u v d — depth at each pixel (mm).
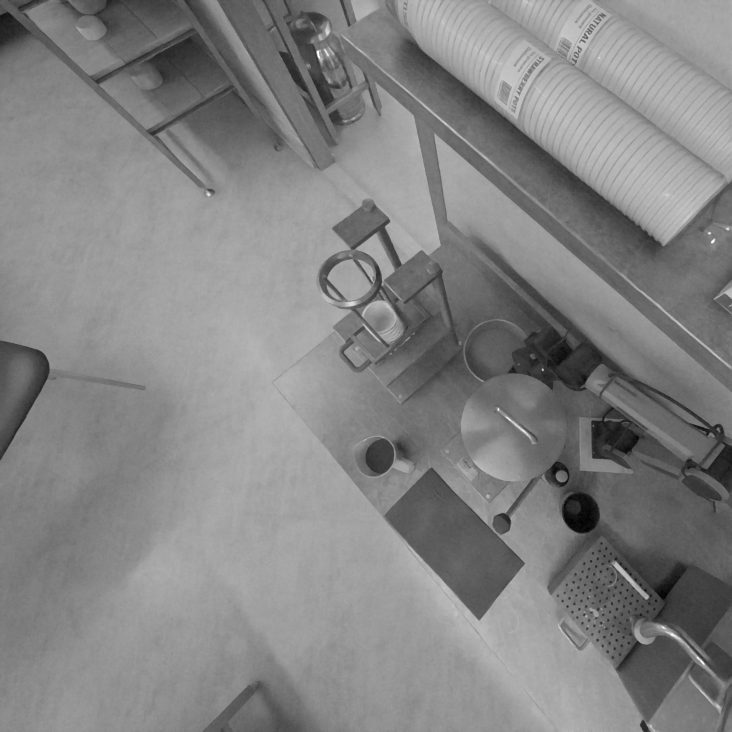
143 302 1928
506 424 594
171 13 1593
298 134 1957
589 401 990
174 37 1578
